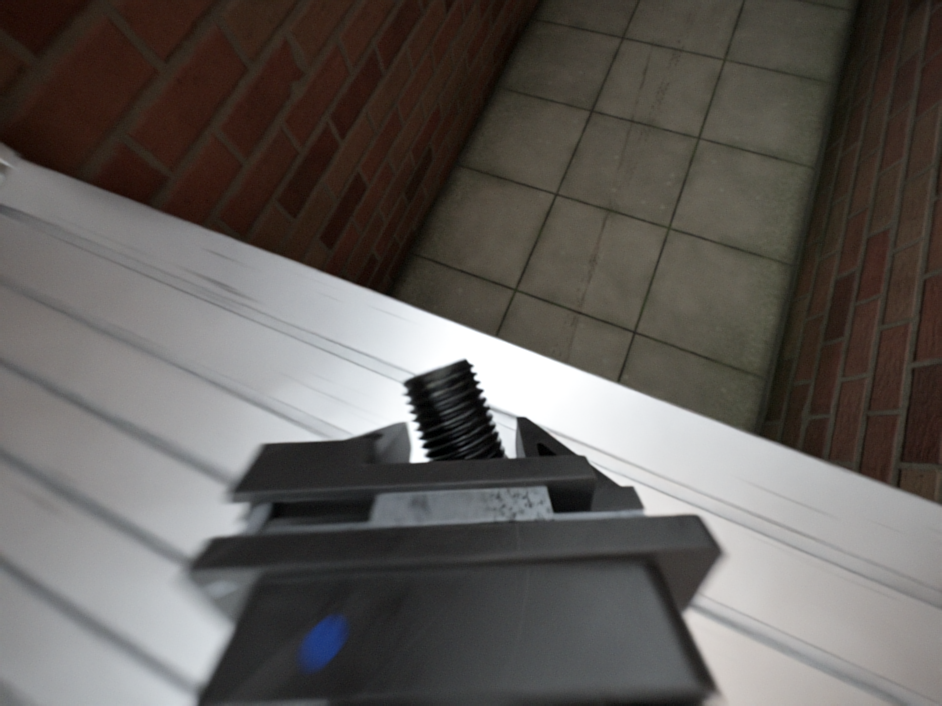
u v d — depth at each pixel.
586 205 1.294
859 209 1.005
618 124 1.378
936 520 0.188
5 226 0.288
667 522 0.066
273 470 0.081
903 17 1.136
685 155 1.319
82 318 0.274
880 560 0.185
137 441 0.232
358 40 0.706
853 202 1.038
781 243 1.200
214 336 0.248
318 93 0.664
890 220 0.888
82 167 0.401
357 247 0.972
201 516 0.216
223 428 0.230
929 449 0.623
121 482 0.225
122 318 0.257
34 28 0.334
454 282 1.251
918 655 0.174
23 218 0.305
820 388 0.899
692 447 0.206
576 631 0.054
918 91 0.959
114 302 0.261
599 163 1.337
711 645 0.181
